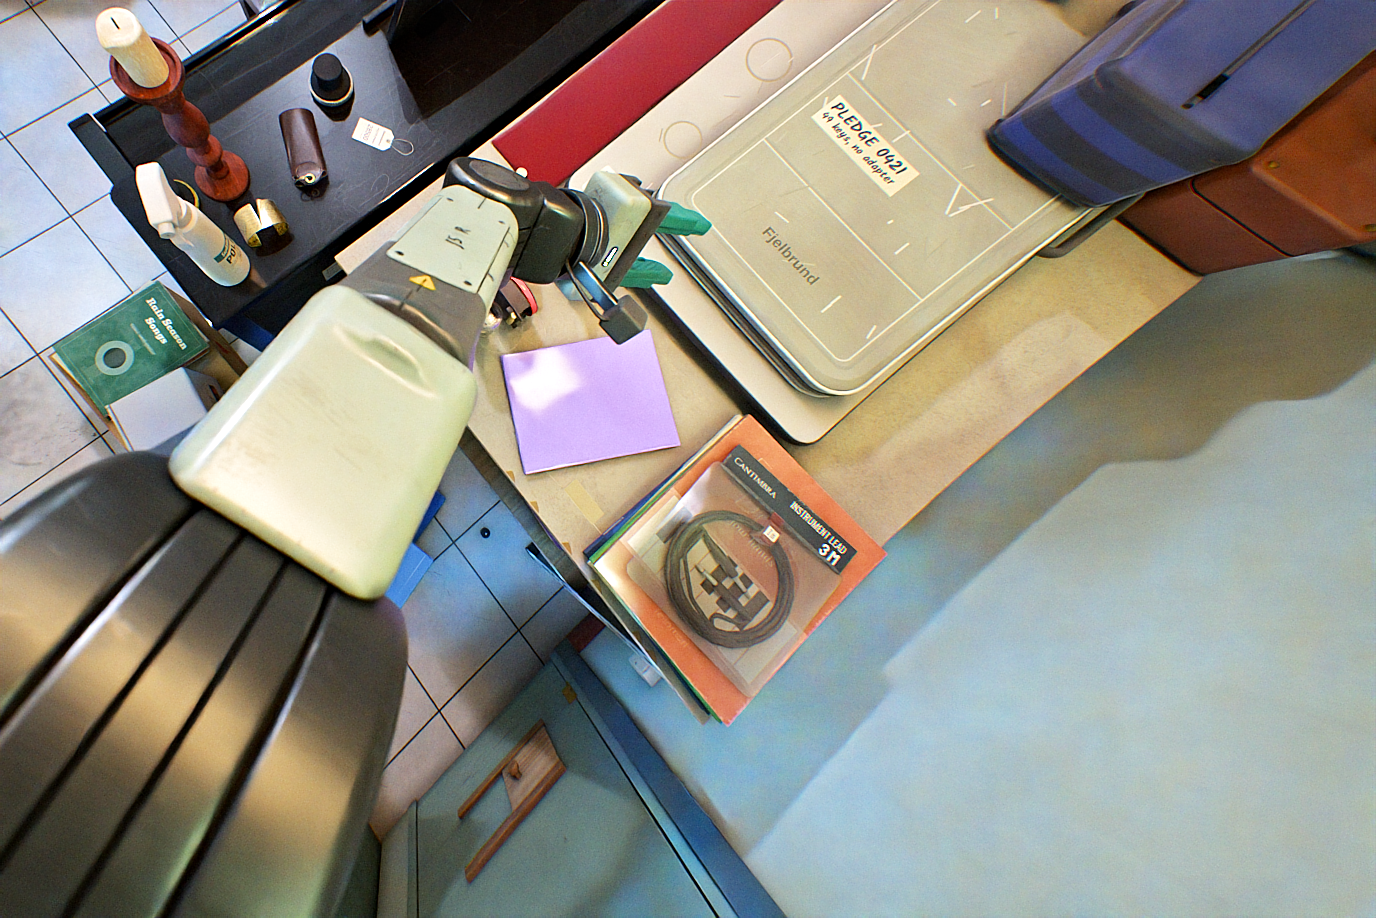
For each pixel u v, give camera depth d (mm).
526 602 1644
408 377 174
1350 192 776
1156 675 727
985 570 952
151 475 136
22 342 1685
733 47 861
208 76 1021
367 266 221
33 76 1830
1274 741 641
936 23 828
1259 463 870
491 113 881
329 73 823
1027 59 824
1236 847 601
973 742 770
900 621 965
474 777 1419
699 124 837
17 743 96
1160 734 685
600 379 792
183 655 109
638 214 418
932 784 760
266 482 142
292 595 129
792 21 873
